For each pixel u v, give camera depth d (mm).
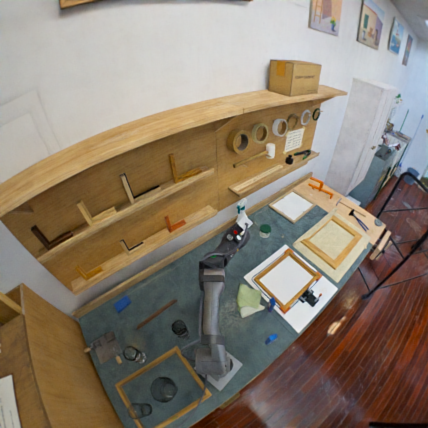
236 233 701
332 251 1252
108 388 752
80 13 342
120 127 632
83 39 401
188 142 862
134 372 816
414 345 1430
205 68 704
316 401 1282
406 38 1583
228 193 1243
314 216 1469
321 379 1400
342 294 1913
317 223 1392
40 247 670
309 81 853
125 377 796
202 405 728
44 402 389
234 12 594
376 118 1447
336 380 1374
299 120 1247
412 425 668
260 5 617
